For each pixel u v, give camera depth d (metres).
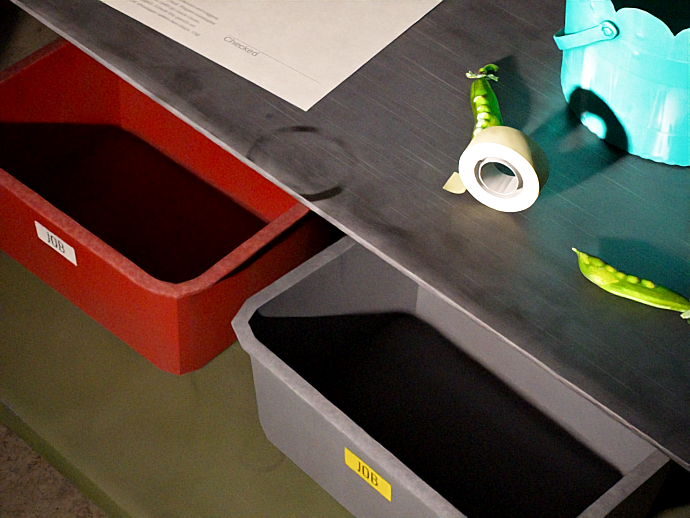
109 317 1.795
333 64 1.138
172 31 1.158
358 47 1.153
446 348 1.819
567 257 1.012
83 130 2.020
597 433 1.711
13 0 1.184
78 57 1.950
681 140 1.056
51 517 1.928
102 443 1.712
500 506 1.667
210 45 1.148
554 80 1.136
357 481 1.597
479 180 1.035
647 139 1.065
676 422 0.920
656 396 0.933
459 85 1.128
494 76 1.126
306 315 1.703
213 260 1.905
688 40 0.991
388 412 1.751
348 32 1.165
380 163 1.068
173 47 1.147
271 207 1.936
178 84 1.119
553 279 0.998
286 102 1.109
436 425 1.740
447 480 1.689
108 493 1.667
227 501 1.665
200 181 2.001
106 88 2.014
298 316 1.693
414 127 1.095
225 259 1.677
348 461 1.586
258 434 1.728
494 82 1.132
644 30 1.000
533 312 0.977
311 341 1.736
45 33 2.589
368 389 1.773
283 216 1.726
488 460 1.709
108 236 1.927
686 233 1.031
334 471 1.627
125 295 1.728
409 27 1.174
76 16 1.169
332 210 1.034
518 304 0.981
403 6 1.189
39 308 1.846
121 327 1.788
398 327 1.839
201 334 1.738
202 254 1.911
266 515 1.654
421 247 1.013
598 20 1.028
